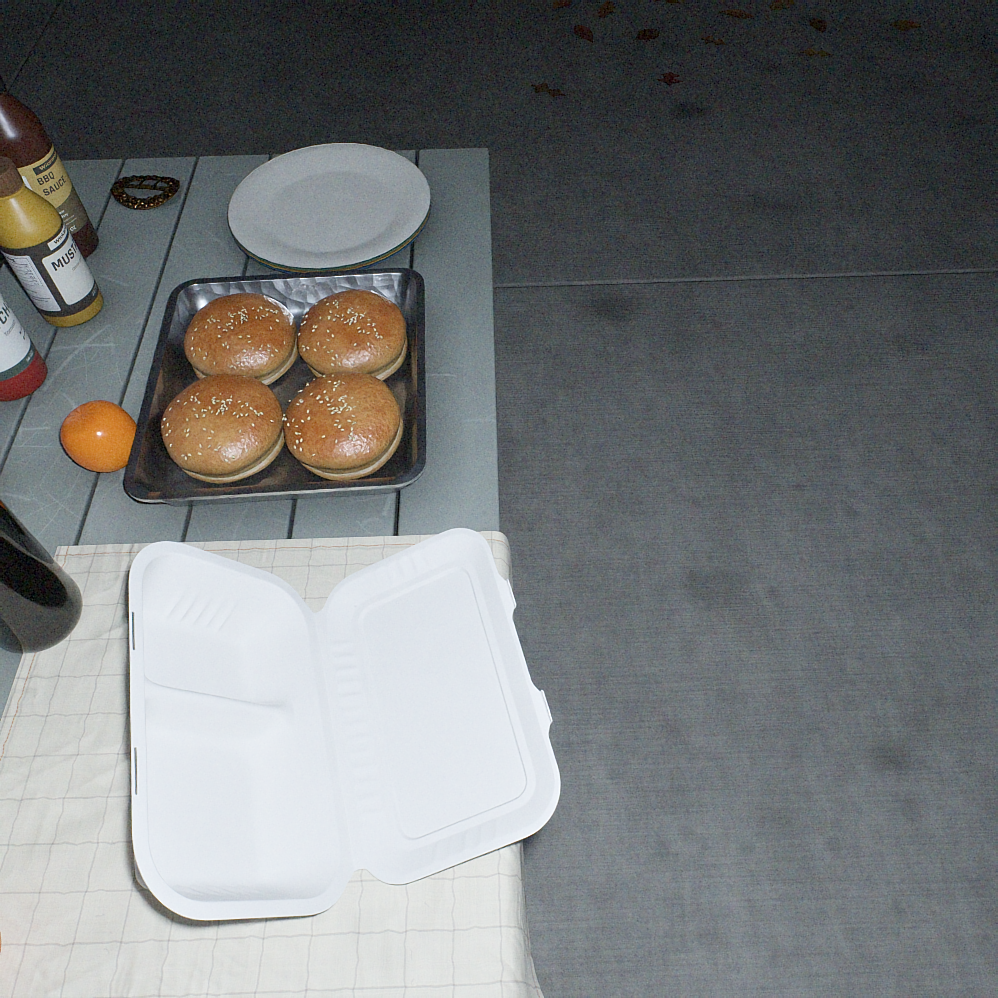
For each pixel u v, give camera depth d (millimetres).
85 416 717
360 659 644
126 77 2334
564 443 1560
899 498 1477
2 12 2564
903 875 1124
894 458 1528
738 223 1924
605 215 1948
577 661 1309
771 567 1400
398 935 537
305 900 513
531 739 562
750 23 2455
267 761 599
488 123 2175
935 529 1439
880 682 1281
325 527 719
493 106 2221
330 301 802
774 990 1050
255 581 636
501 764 569
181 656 600
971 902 1104
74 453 716
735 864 1135
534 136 2138
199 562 599
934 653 1307
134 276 910
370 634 656
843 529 1441
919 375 1644
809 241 1883
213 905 462
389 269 850
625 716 1256
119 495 741
